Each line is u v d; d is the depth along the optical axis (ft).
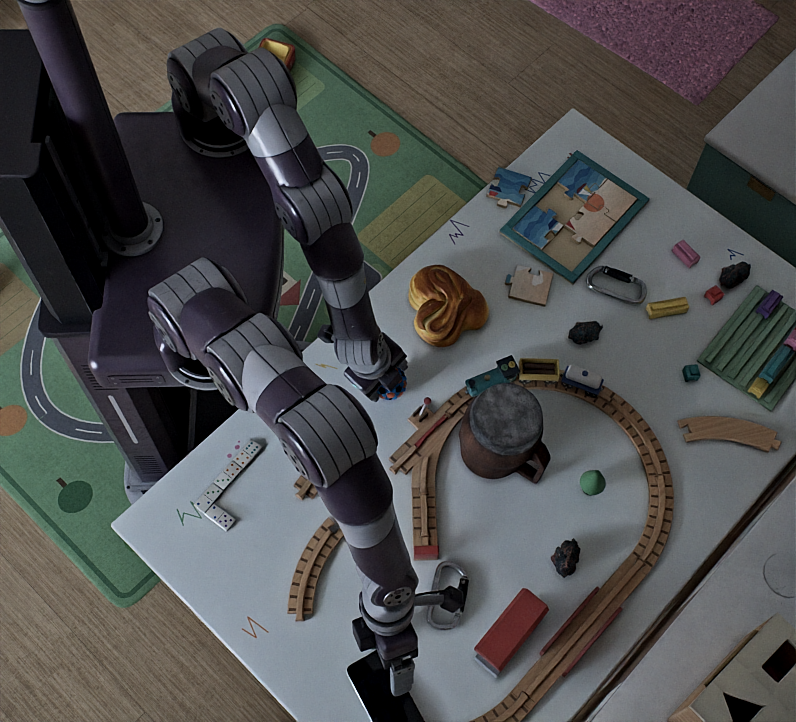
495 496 6.007
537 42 9.905
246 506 5.960
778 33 9.984
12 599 7.623
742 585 5.081
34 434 8.147
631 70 9.778
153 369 4.870
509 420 5.587
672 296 6.581
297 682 5.557
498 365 6.115
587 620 5.647
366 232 8.974
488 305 6.534
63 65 4.011
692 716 4.496
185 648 7.492
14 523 7.861
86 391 5.863
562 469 6.083
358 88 9.630
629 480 6.061
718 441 6.173
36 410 8.232
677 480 6.066
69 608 7.600
